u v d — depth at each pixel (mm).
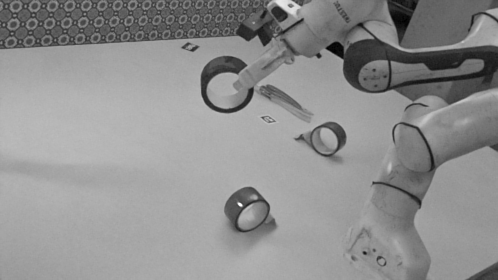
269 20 1271
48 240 1297
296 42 1186
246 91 1299
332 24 1153
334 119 2147
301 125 2045
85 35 2169
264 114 2049
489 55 1090
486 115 1288
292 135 1968
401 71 1100
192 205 1520
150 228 1408
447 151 1290
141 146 1697
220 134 1861
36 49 2059
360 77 1108
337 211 1653
